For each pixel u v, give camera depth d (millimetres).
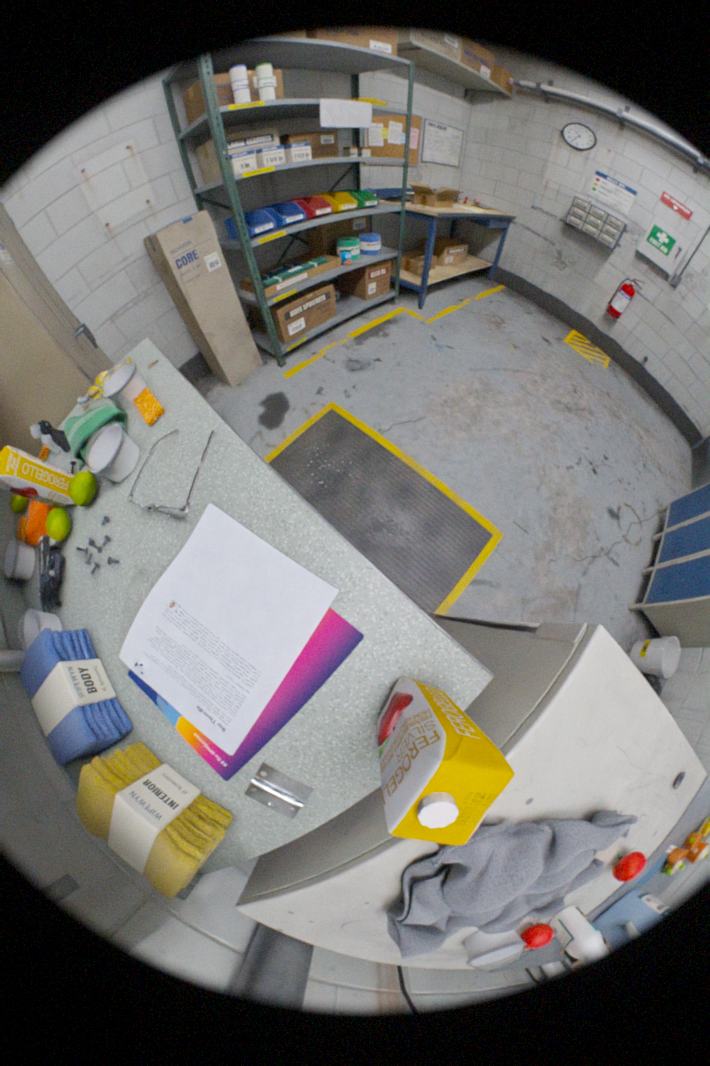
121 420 393
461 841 83
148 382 440
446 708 185
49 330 274
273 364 1618
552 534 1264
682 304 775
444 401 1509
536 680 254
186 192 492
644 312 1168
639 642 1021
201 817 174
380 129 541
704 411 1197
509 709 251
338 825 240
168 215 550
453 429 1446
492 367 1624
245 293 1193
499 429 1455
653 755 152
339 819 254
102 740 181
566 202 850
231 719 262
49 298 302
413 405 1495
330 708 274
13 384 237
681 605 731
